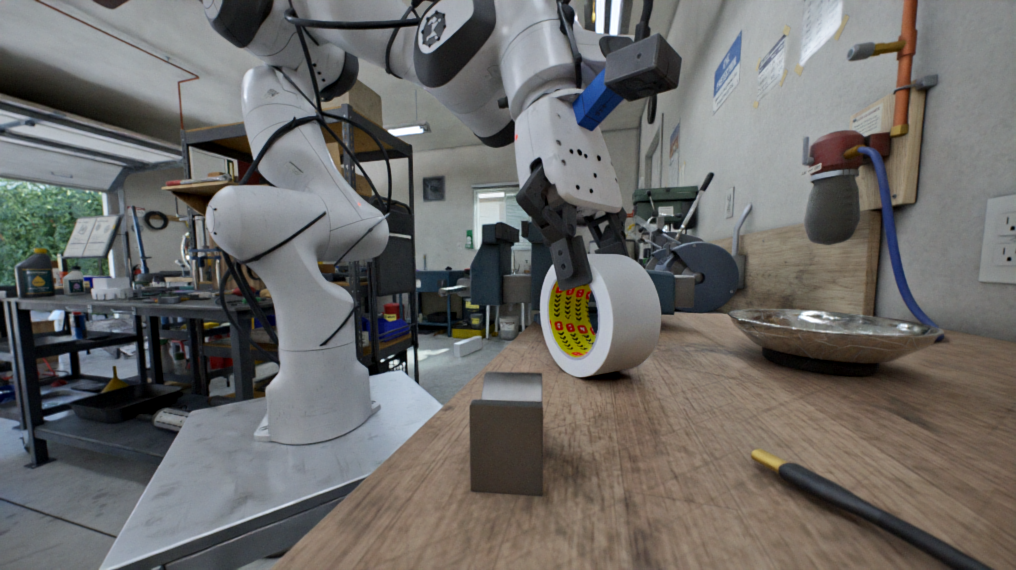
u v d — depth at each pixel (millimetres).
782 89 925
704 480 149
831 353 272
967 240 460
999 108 425
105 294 1438
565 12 270
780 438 184
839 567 106
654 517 127
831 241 597
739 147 1198
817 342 270
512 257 4661
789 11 897
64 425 1608
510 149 4545
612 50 285
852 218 569
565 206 265
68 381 2224
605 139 4211
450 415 214
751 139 1106
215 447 476
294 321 482
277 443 486
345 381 524
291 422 487
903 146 536
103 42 2491
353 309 539
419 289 4445
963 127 467
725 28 1348
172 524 335
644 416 211
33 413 1590
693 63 1791
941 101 497
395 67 472
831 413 214
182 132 1952
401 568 107
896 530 112
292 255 457
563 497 139
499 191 4603
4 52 2601
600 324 252
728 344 397
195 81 3024
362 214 544
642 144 3730
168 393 1794
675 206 1690
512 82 298
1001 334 420
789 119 889
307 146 513
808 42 812
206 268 3153
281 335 493
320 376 496
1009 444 177
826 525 123
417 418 563
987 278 431
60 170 4183
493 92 364
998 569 105
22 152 3819
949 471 154
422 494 141
